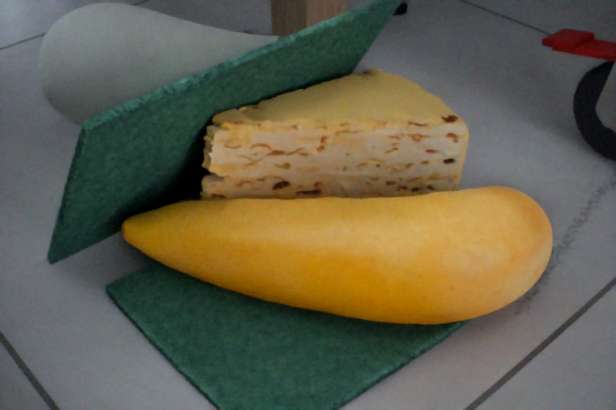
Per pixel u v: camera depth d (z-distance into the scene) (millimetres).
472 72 552
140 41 428
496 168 453
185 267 349
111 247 391
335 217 326
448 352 336
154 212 359
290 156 368
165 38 436
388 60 565
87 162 306
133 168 344
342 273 317
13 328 342
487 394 317
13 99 516
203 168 408
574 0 669
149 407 309
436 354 336
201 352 329
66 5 650
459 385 321
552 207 423
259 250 329
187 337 336
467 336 344
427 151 389
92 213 355
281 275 326
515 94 527
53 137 476
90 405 308
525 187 438
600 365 329
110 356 331
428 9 644
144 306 352
